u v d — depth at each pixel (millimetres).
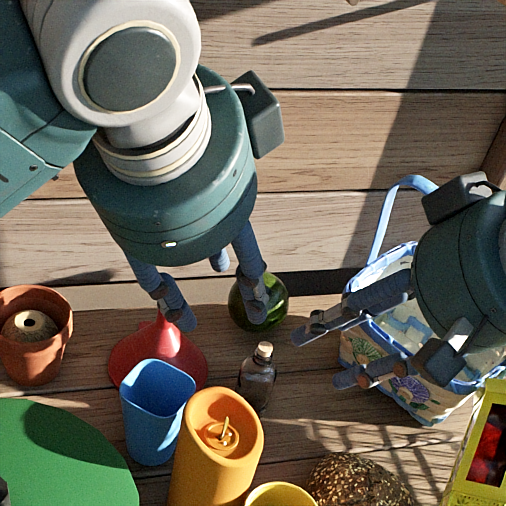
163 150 368
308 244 923
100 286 951
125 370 797
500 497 661
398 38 725
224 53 700
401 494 738
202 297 1004
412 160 851
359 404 840
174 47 308
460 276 479
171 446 733
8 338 753
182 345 790
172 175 388
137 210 392
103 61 299
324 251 939
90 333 853
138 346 787
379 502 717
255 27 686
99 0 280
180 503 679
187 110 356
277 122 421
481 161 874
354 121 792
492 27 737
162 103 335
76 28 286
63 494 597
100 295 962
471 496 678
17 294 775
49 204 795
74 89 311
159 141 367
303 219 888
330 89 763
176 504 687
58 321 784
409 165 856
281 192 856
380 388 839
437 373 479
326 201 873
